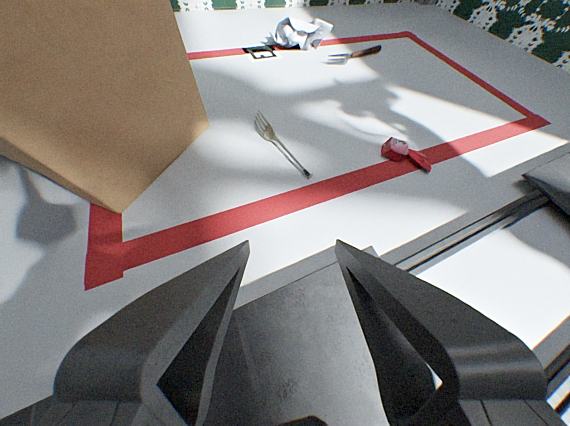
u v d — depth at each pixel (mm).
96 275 209
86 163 190
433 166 338
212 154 309
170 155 284
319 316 185
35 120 148
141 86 210
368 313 84
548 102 489
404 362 71
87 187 198
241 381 157
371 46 566
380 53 548
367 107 410
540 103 483
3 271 204
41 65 141
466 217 290
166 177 280
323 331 179
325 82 446
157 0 193
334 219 269
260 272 226
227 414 147
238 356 165
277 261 234
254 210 265
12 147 150
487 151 371
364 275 81
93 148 191
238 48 491
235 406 150
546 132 421
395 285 67
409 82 479
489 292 237
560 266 262
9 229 226
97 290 203
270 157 316
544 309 232
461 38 662
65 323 187
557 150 392
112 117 196
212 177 287
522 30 647
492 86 505
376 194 297
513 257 263
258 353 167
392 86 463
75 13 147
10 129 139
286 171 304
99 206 249
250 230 250
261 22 585
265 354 167
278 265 231
